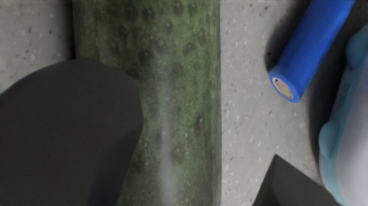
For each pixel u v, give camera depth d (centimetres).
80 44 22.5
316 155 34.4
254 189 32.1
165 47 21.3
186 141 22.4
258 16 30.2
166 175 22.4
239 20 29.6
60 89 11.5
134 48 21.3
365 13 34.7
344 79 33.1
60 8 24.3
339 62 34.1
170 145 22.2
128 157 11.9
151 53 21.3
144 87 21.6
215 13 22.5
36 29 23.9
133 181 22.4
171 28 21.3
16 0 23.3
